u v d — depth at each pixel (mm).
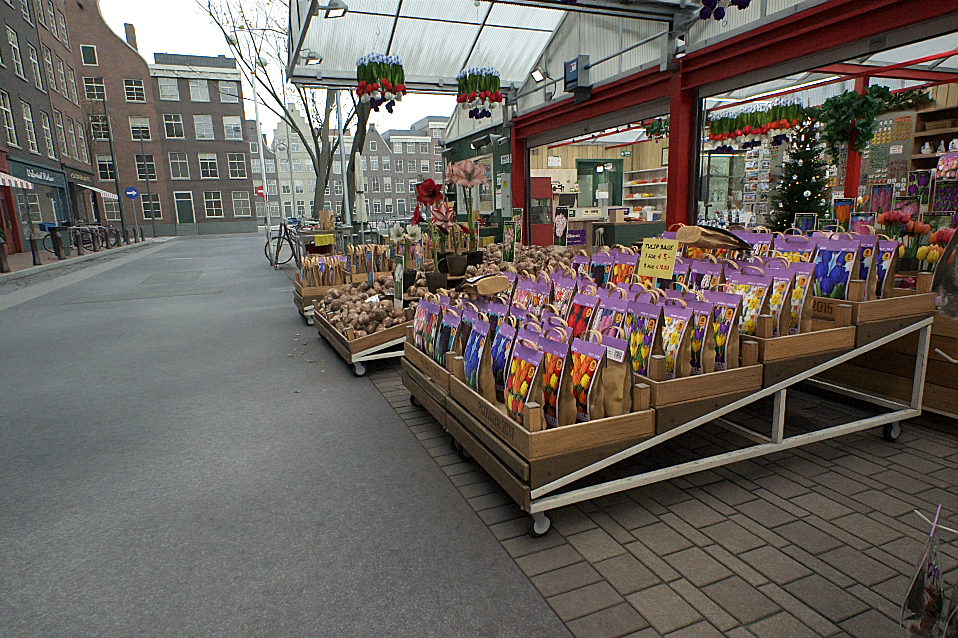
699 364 2130
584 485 2270
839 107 6205
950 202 3907
